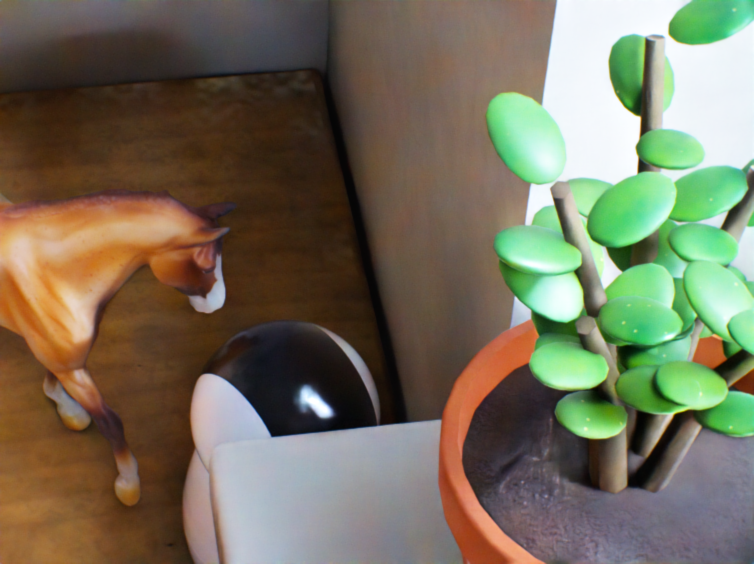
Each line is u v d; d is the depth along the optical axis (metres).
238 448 0.656
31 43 0.978
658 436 0.555
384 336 0.913
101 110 0.987
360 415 0.713
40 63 0.988
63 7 0.965
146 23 0.981
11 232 0.753
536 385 0.579
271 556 0.627
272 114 0.991
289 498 0.643
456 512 0.542
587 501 0.549
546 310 0.470
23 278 0.752
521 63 0.600
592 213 0.473
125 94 0.996
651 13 0.561
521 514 0.547
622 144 0.596
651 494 0.552
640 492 0.552
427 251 0.784
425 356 0.811
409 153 0.804
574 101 0.580
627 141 0.596
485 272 0.679
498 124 0.452
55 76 0.995
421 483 0.650
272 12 0.989
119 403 0.861
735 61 0.579
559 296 0.472
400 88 0.811
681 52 0.573
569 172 0.601
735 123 0.598
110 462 0.839
